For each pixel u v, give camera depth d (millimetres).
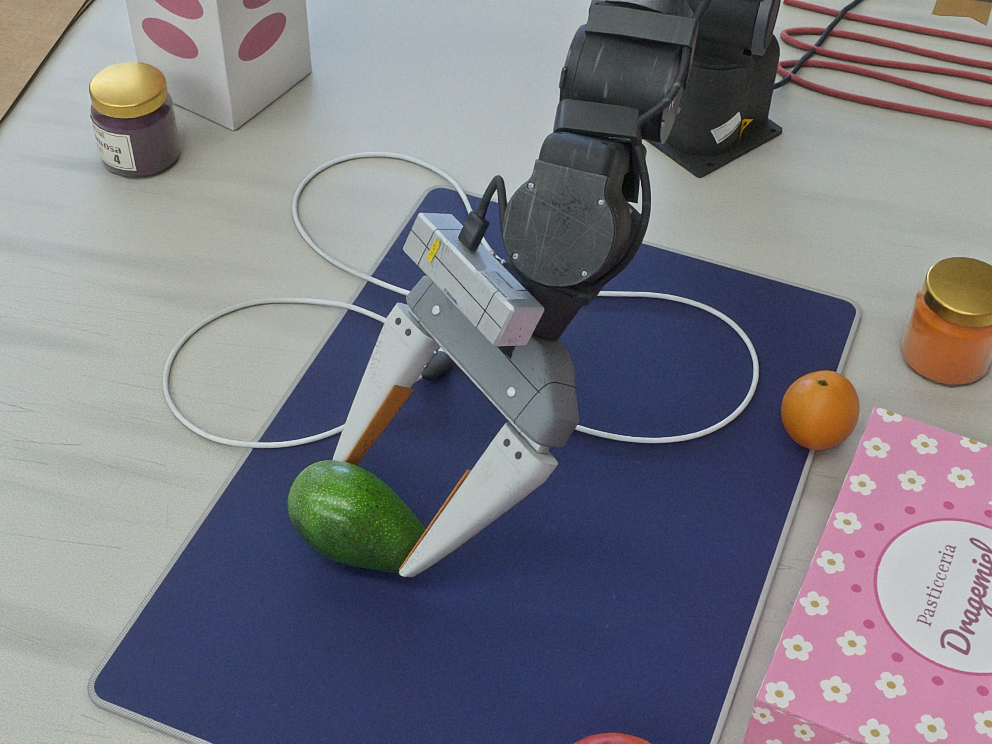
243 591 863
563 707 815
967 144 1174
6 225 1083
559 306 805
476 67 1231
